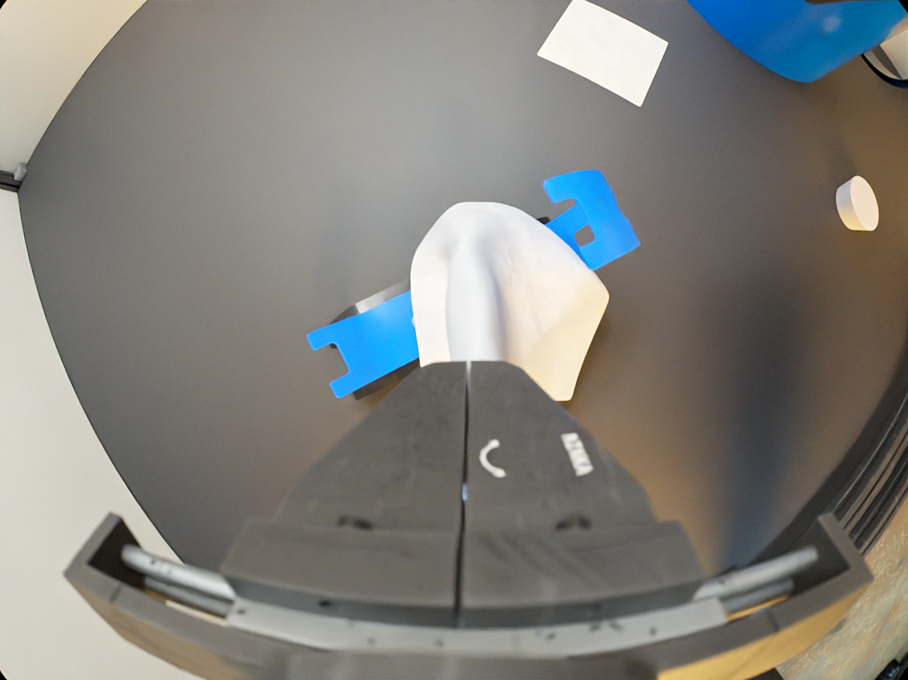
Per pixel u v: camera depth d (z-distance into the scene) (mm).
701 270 247
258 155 266
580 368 257
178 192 273
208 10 264
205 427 280
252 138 266
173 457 285
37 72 208
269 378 273
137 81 273
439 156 257
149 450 288
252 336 273
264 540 52
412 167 258
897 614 941
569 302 217
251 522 56
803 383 243
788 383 244
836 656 1003
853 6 92
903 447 204
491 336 141
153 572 54
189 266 275
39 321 283
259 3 260
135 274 280
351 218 263
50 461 221
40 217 292
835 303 236
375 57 256
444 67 253
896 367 230
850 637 992
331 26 257
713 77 235
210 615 57
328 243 265
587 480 72
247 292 272
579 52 244
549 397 101
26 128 254
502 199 255
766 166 237
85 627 151
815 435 243
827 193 231
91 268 285
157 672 177
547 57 246
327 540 53
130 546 57
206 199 271
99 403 291
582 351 233
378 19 254
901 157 212
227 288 273
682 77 238
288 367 272
